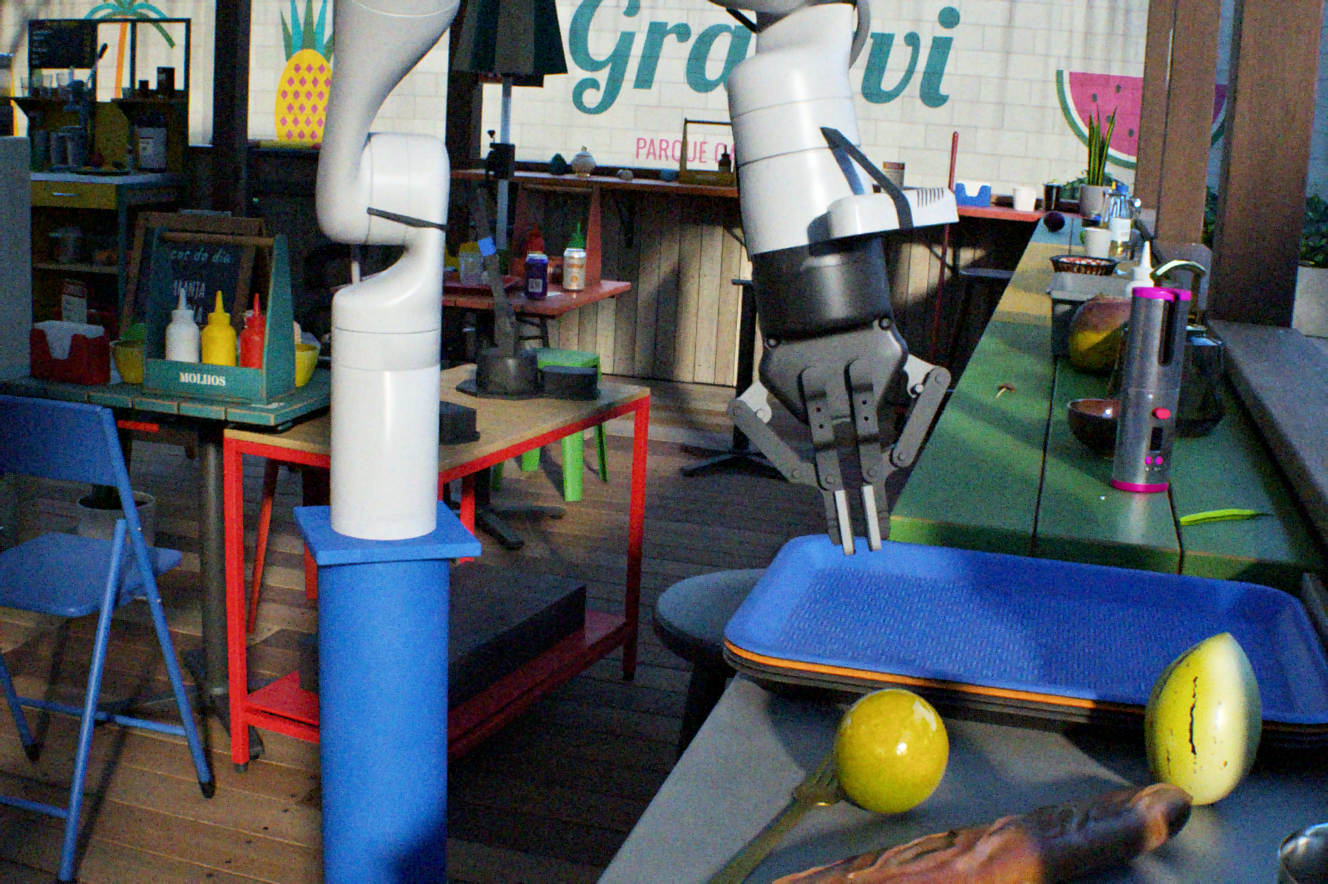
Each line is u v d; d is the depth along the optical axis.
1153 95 6.386
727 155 6.785
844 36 0.821
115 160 7.733
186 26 7.464
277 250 2.617
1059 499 1.412
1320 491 1.290
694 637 1.608
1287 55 2.394
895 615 1.151
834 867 0.732
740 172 0.827
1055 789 0.900
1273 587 1.245
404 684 1.265
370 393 1.216
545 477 5.281
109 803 2.672
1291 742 0.921
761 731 0.970
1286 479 1.594
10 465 2.394
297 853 2.557
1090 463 1.574
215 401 2.648
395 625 1.250
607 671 3.513
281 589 3.933
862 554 1.267
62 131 7.326
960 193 6.530
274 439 2.664
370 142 1.191
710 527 4.774
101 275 7.975
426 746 1.293
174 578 3.958
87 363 2.717
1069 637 1.119
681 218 7.078
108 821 2.603
